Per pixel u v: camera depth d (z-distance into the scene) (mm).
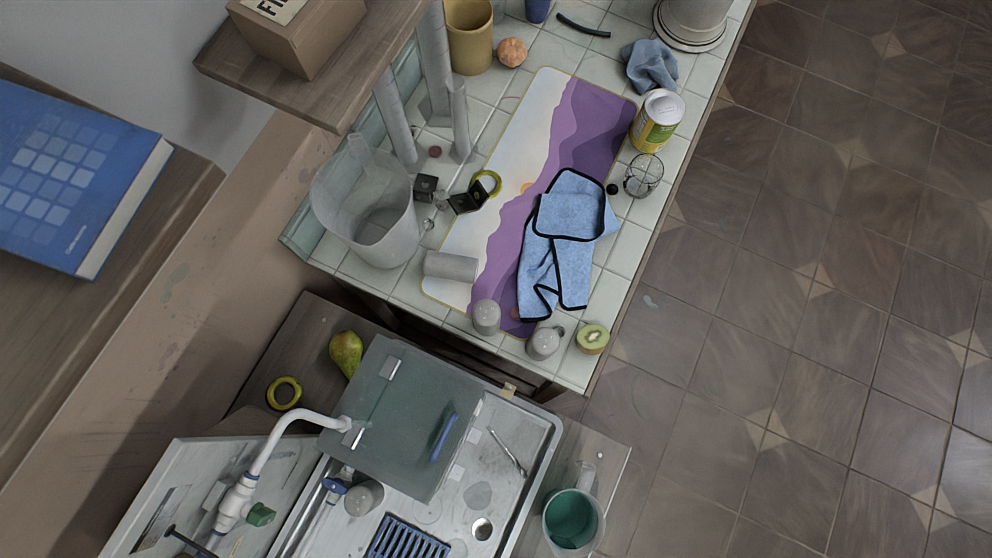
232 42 544
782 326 1823
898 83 2133
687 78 1069
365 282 920
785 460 1696
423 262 888
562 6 1107
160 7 481
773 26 2188
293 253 899
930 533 1651
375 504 811
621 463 909
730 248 1897
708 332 1805
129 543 453
